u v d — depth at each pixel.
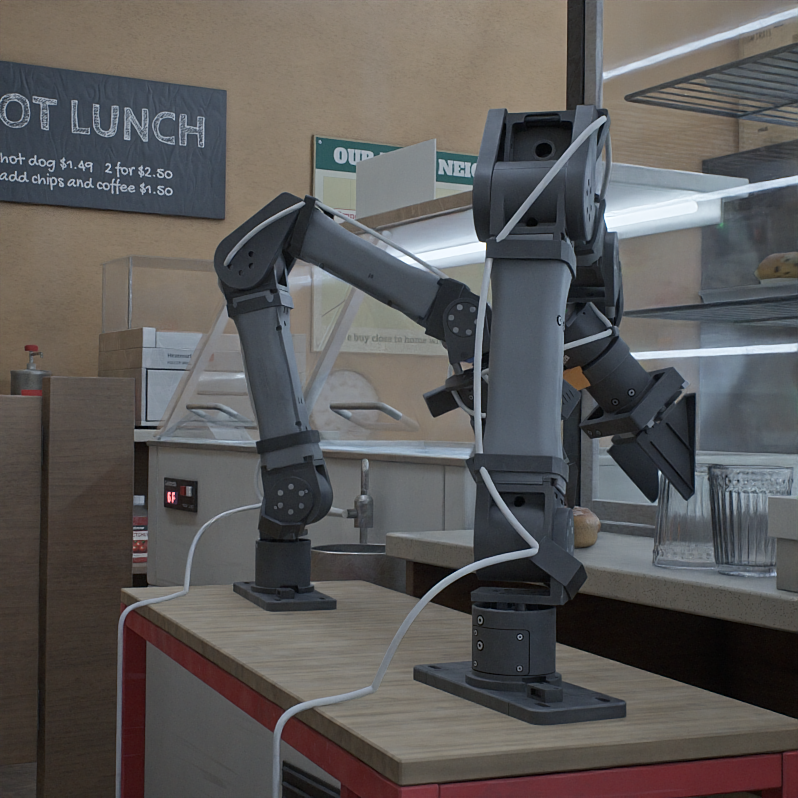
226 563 2.552
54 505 2.860
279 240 1.525
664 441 1.360
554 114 1.143
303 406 1.572
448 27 5.495
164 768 2.814
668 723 0.945
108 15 4.830
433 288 1.507
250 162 5.084
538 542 1.015
